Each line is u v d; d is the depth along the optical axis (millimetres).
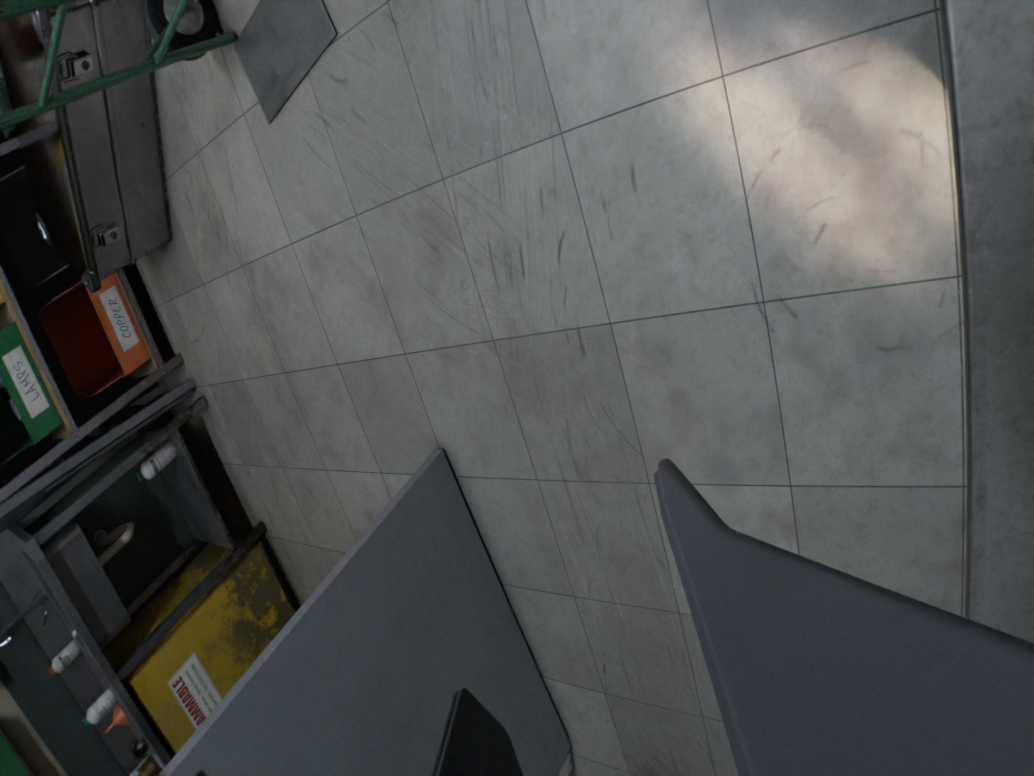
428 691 1640
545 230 1281
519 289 1385
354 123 1446
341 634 1454
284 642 1337
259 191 1766
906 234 901
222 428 2627
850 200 930
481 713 106
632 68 1039
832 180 933
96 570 2227
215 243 2026
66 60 1551
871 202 913
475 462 1729
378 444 1964
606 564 1609
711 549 64
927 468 1030
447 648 1709
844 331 1022
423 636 1648
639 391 1321
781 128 945
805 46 874
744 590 55
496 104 1217
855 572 1202
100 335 2630
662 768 1873
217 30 1577
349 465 2123
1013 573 198
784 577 51
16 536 2121
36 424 2094
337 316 1803
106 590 2253
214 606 2587
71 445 2181
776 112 939
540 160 1217
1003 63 145
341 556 2471
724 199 1048
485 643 1826
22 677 2306
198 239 2082
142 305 2606
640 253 1183
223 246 2004
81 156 1722
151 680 2337
